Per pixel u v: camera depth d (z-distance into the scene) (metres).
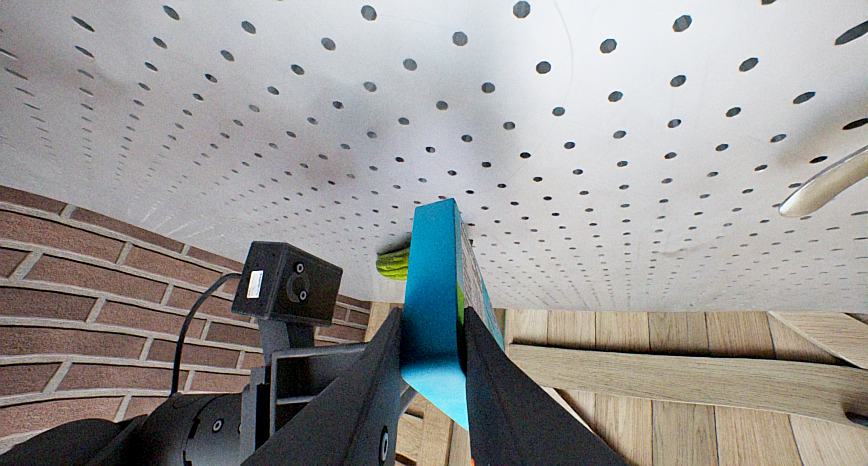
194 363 0.624
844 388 0.404
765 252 0.215
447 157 0.172
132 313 0.534
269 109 0.150
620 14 0.083
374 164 0.189
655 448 0.531
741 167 0.133
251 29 0.108
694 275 0.294
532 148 0.153
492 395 0.052
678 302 0.416
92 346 0.476
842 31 0.073
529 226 0.243
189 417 0.151
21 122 0.189
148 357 0.549
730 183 0.146
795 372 0.439
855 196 0.134
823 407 0.408
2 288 0.406
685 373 0.539
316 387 0.141
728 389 0.487
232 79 0.131
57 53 0.123
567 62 0.103
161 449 0.142
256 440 0.126
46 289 0.437
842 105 0.091
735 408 0.482
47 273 0.439
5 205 0.413
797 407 0.422
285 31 0.105
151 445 0.144
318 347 0.137
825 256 0.203
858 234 0.167
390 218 0.270
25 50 0.125
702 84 0.098
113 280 0.512
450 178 0.192
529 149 0.154
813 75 0.084
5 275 0.408
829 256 0.202
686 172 0.146
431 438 0.718
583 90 0.114
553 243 0.269
